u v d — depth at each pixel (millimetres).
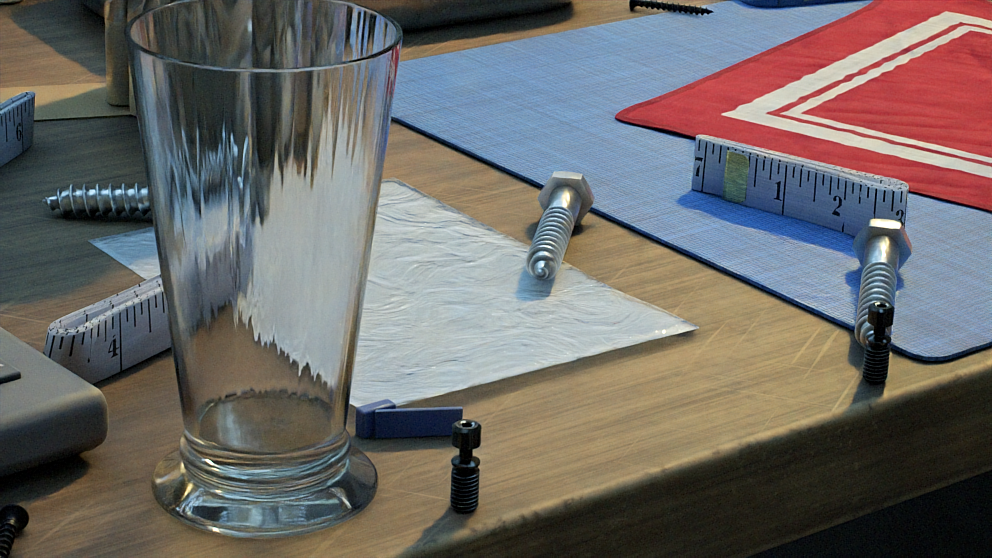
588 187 869
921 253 851
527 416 717
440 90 1011
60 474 670
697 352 766
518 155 936
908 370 759
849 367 760
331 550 634
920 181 920
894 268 808
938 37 1112
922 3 1165
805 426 719
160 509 652
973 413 766
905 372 758
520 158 932
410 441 698
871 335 745
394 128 968
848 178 862
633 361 758
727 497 706
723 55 1076
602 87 1024
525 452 694
